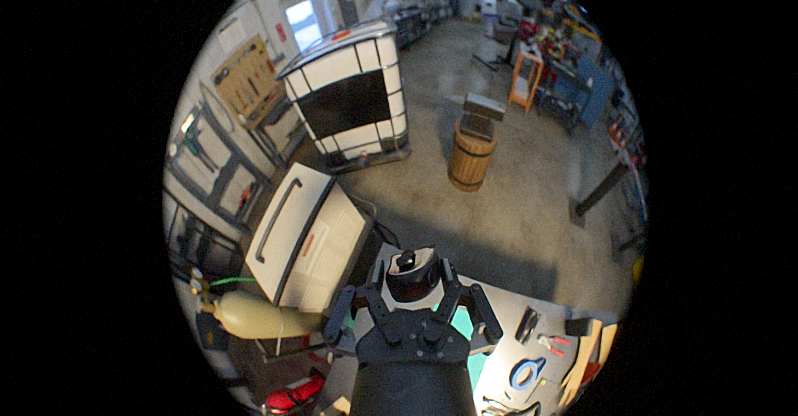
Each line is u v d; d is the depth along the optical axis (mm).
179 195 582
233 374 613
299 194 579
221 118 1020
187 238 622
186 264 618
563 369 225
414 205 1570
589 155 1567
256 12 724
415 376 55
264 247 493
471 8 6697
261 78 1351
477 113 1034
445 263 174
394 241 1441
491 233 1358
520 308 387
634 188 967
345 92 1080
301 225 517
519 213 1393
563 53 1563
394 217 1541
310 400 363
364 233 887
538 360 277
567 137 1763
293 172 641
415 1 3832
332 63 911
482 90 2355
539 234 1268
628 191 1006
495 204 1470
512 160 1669
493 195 1513
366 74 1002
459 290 135
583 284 920
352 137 1483
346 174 1840
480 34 4446
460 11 7208
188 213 723
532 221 1336
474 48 3476
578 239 1135
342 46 797
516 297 406
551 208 1351
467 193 1558
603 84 979
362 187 1731
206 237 893
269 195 1904
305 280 541
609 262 870
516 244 1275
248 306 356
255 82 1291
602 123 1922
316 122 1226
